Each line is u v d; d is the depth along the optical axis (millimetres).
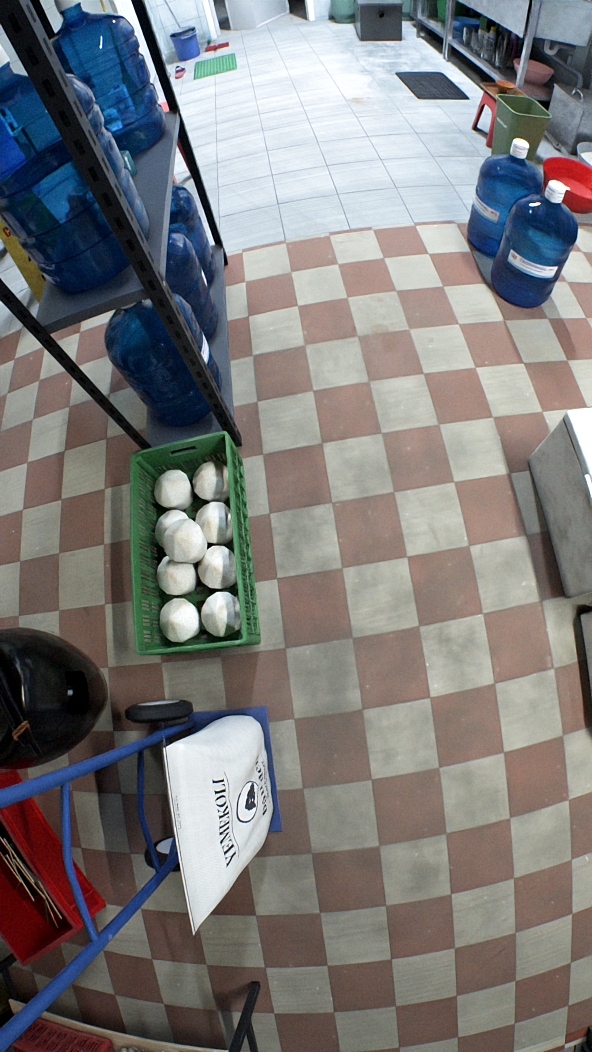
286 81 2158
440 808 1028
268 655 1203
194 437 1183
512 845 964
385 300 1464
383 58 2173
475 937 898
